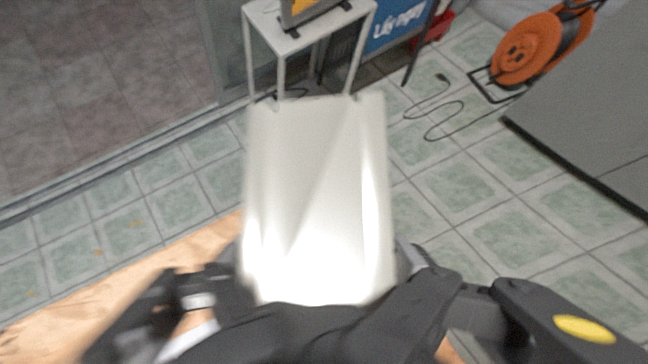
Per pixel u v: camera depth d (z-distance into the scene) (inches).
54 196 57.71
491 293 3.47
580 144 42.60
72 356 2.99
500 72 51.53
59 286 50.78
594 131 40.95
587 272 41.76
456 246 44.85
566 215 44.63
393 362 2.16
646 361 2.39
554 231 44.03
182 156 57.30
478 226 45.51
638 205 41.20
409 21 44.83
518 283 3.31
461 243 44.92
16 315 49.90
